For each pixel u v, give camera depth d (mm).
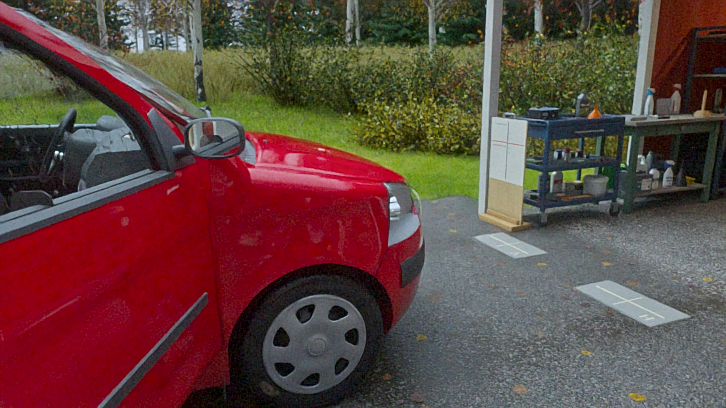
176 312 1370
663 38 4810
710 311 2668
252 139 2188
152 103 1563
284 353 1814
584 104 4468
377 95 9811
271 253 1697
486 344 2384
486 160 4330
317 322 1832
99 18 11920
